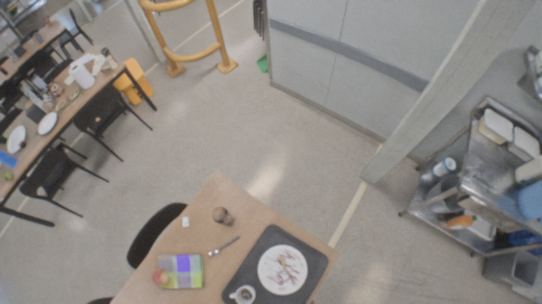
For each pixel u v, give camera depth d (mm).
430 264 1477
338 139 2146
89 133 1689
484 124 1062
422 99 968
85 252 1614
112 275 1524
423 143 1743
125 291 903
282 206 1838
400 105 1626
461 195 1062
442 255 1499
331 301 1420
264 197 1886
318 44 1663
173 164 2084
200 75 2703
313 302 1347
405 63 1345
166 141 2224
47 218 1767
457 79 778
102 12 4064
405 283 1428
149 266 980
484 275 1311
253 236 1061
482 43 614
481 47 626
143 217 1811
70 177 2027
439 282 1387
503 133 991
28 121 1555
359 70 1637
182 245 1042
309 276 945
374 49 1421
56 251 1592
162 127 2320
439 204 1379
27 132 1486
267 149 2128
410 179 1883
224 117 2347
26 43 2458
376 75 1571
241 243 1045
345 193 1865
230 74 2680
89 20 3816
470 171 991
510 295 1183
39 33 2402
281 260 976
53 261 1535
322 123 2251
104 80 1737
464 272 1390
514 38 781
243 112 2369
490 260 1333
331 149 2094
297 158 2064
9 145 1402
